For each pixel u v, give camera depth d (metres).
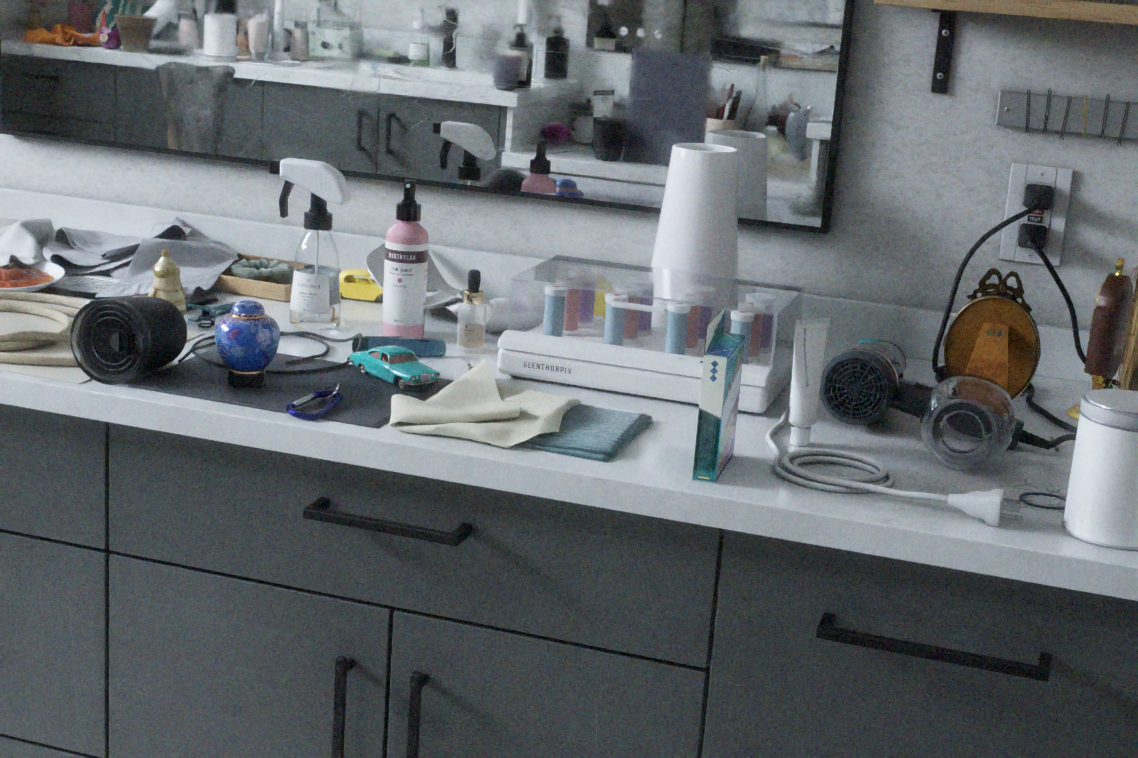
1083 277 1.998
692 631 1.573
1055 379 2.014
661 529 1.560
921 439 1.729
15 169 2.422
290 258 2.300
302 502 1.672
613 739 1.624
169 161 2.342
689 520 1.522
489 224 2.216
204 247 2.206
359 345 1.870
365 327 2.025
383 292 1.983
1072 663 1.468
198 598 1.736
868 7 2.005
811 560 1.521
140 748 1.803
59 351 1.819
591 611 1.601
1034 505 1.543
